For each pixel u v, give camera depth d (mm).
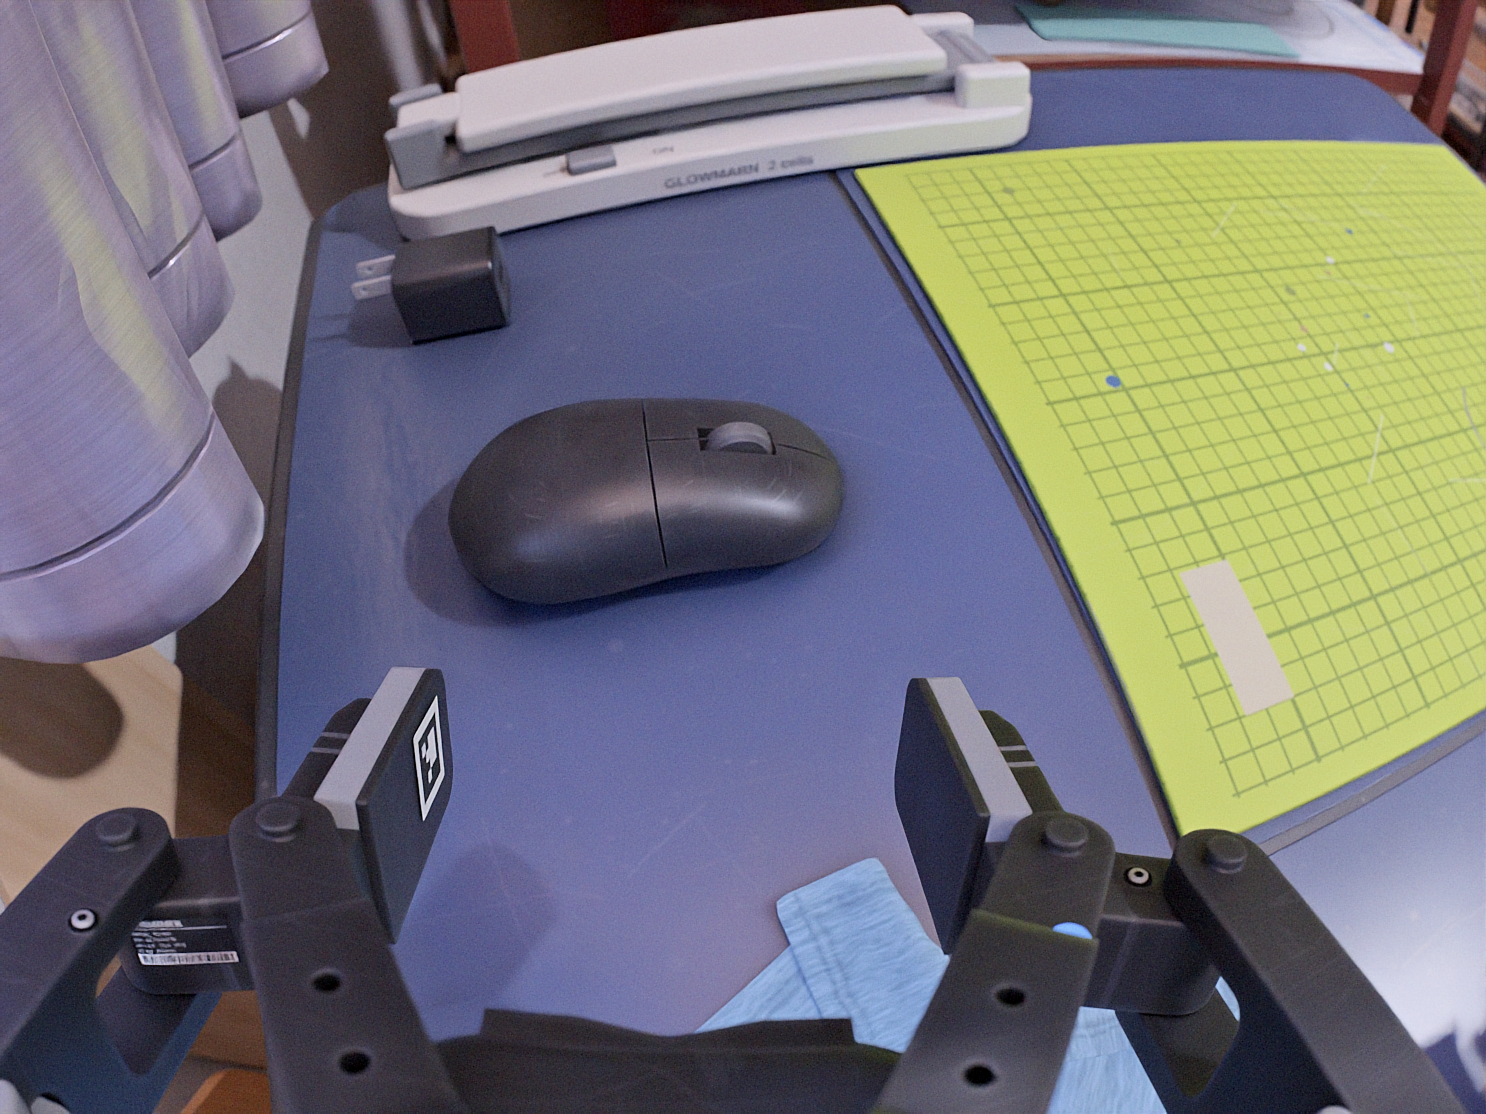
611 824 226
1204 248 328
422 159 361
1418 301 300
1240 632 229
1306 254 322
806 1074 63
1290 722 210
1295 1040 57
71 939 68
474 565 249
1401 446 258
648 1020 195
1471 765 191
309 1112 51
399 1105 53
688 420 255
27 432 133
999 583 253
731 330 326
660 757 236
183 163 209
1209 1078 74
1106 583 245
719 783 229
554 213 373
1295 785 199
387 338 348
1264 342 293
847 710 237
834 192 372
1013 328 309
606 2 899
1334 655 219
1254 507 252
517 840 226
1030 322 310
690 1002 197
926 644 245
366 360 342
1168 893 84
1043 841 89
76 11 153
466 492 257
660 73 356
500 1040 67
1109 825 207
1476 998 151
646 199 377
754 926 206
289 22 307
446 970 207
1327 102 411
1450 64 672
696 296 340
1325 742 204
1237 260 322
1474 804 184
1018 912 79
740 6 854
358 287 325
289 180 785
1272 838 196
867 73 355
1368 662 215
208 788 391
